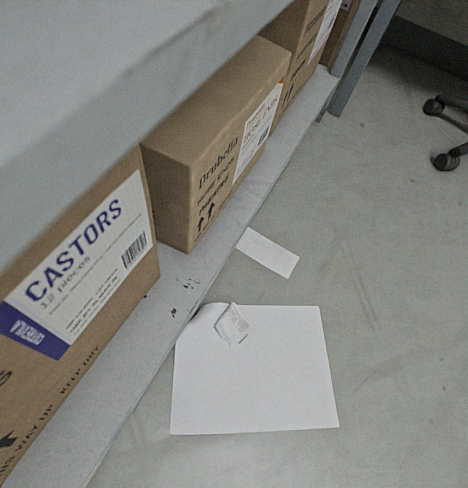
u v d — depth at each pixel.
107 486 0.440
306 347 0.583
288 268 0.659
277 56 0.430
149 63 0.091
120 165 0.228
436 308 0.671
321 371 0.566
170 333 0.421
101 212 0.235
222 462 0.477
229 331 0.567
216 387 0.524
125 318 0.412
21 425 0.290
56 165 0.078
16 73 0.076
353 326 0.620
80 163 0.086
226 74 0.391
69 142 0.078
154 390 0.509
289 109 0.695
